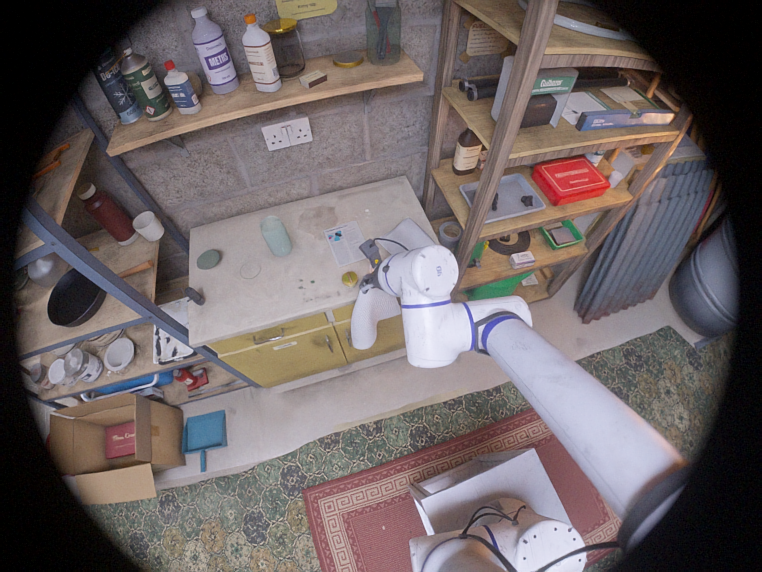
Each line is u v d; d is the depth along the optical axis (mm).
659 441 255
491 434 1512
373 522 1347
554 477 1398
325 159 1114
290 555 1288
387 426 1555
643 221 1300
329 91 723
